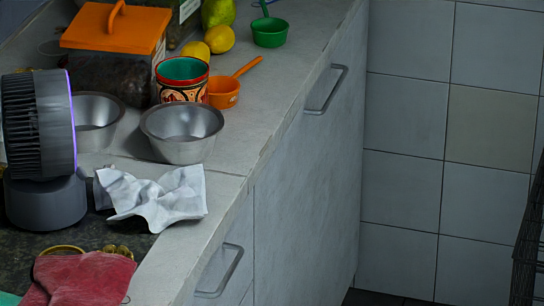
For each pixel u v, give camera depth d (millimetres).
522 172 3479
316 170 3068
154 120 2567
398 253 3685
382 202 3629
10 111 2224
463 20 3341
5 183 2324
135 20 2691
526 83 3369
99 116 2622
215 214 2387
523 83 3371
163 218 2370
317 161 3065
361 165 3523
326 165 3153
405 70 3442
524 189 3499
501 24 3319
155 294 2201
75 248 2288
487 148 3476
